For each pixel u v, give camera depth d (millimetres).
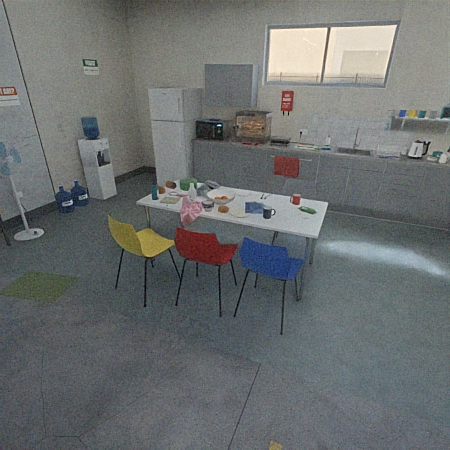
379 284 3064
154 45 5164
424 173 3952
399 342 2394
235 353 2274
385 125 4297
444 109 3897
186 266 3297
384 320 2609
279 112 4851
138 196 5153
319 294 2908
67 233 3926
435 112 3917
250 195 3235
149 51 5242
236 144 4736
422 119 3977
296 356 2258
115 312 2643
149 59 5303
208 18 4664
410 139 4319
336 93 4436
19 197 3994
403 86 4100
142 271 3199
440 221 4180
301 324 2552
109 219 2539
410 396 1987
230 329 2488
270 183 4827
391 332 2487
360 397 1976
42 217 4344
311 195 3506
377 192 4271
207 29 4736
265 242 3801
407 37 3871
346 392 2006
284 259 2179
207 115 5333
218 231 4048
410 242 3861
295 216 2768
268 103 4857
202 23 4727
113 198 5051
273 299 2832
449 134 4131
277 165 4528
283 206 2976
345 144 4672
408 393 2006
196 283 3031
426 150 4022
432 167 3889
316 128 4733
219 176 5124
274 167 4573
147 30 5101
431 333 2484
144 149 6151
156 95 4772
